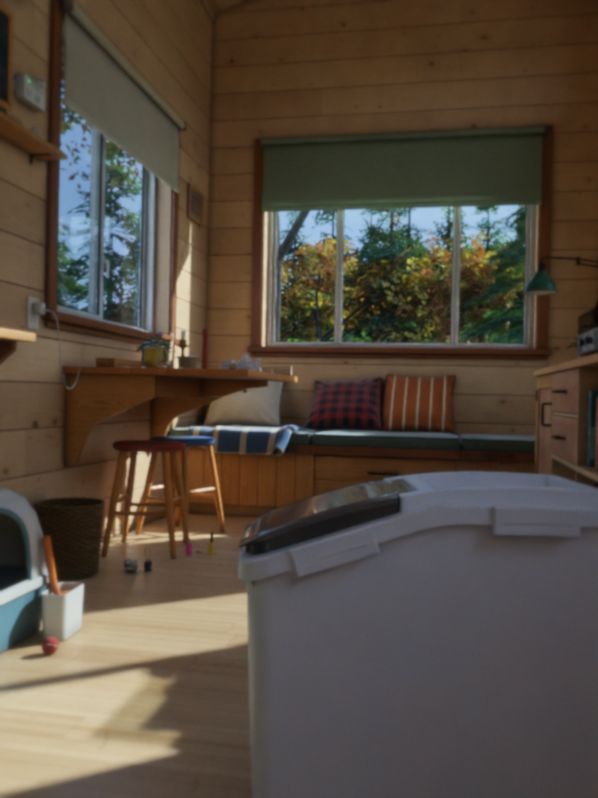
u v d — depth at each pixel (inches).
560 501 42.06
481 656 42.12
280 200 175.98
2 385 96.94
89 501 108.44
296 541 42.44
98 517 103.16
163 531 137.75
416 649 42.11
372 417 162.26
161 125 145.98
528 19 166.47
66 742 54.45
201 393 132.34
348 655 42.13
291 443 151.51
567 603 41.98
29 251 102.60
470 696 42.22
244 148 178.99
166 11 150.65
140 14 137.86
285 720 42.29
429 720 42.28
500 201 166.15
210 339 180.71
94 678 66.67
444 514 41.28
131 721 58.15
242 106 179.07
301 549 41.03
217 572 107.12
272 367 140.23
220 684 65.93
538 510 41.00
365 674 42.17
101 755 52.62
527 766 42.38
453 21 169.59
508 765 42.38
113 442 130.59
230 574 106.11
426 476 50.24
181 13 159.14
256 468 153.45
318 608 42.02
